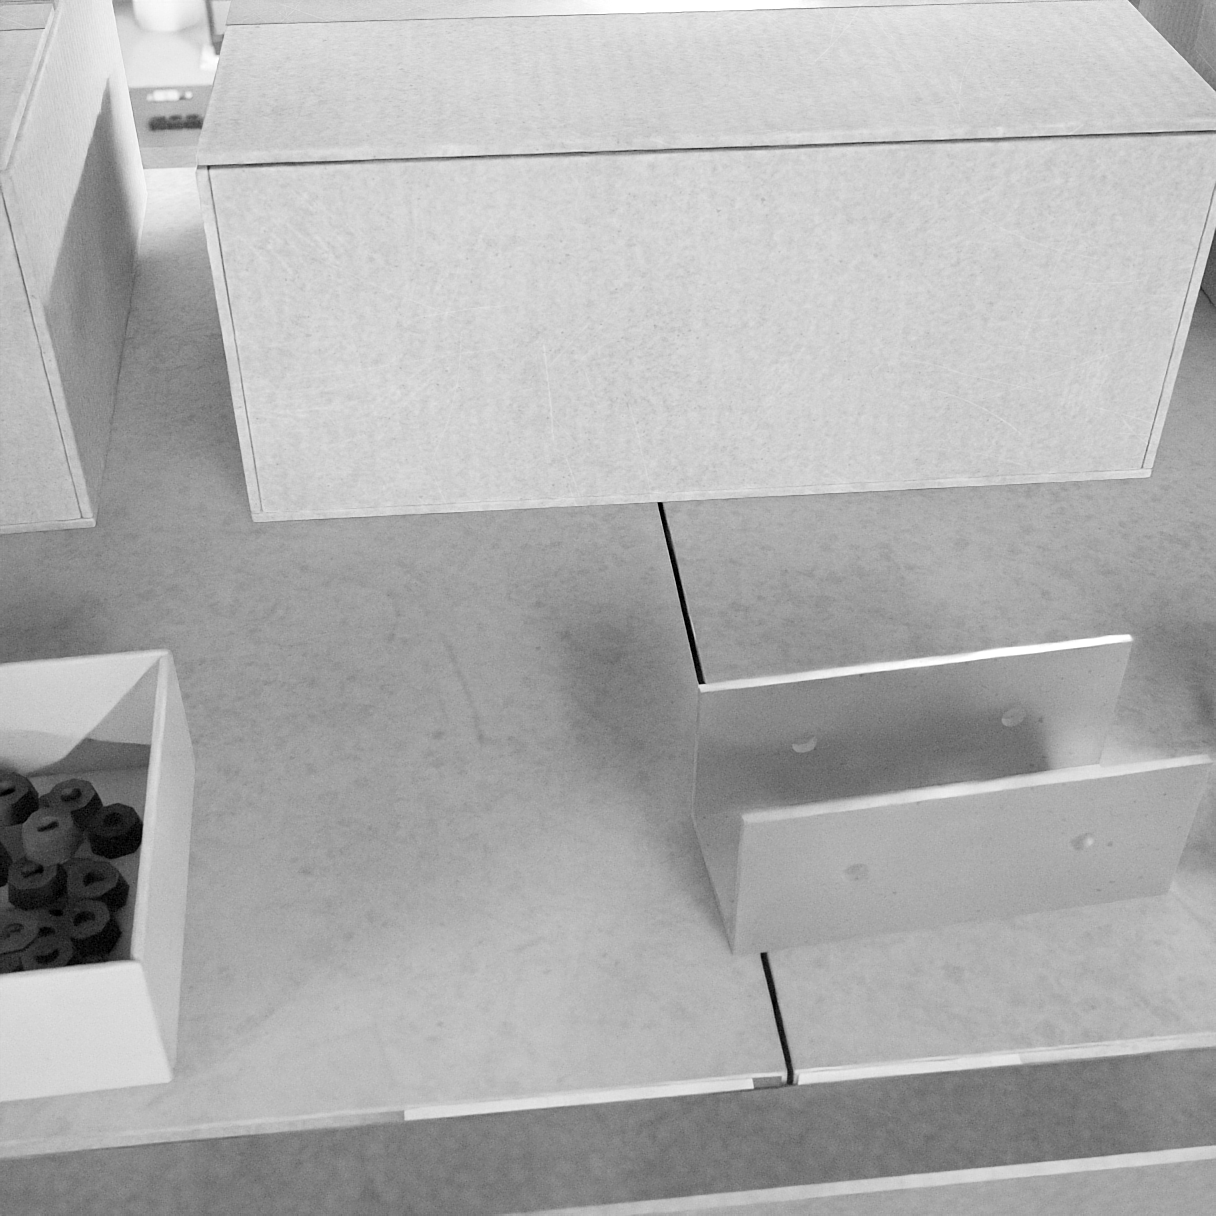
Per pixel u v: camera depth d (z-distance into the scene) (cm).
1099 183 51.4
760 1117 39.0
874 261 52.5
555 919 43.4
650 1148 38.4
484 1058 40.0
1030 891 42.9
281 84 52.2
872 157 50.2
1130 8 57.8
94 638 52.1
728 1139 38.5
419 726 49.0
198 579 54.4
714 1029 40.7
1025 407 56.6
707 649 51.8
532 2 57.9
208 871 44.6
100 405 59.4
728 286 52.6
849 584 54.3
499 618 52.9
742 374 54.7
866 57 54.2
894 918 42.6
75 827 42.7
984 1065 87.4
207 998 41.4
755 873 40.5
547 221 50.6
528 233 50.8
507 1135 38.6
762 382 55.0
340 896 43.9
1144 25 56.5
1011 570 54.9
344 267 50.9
